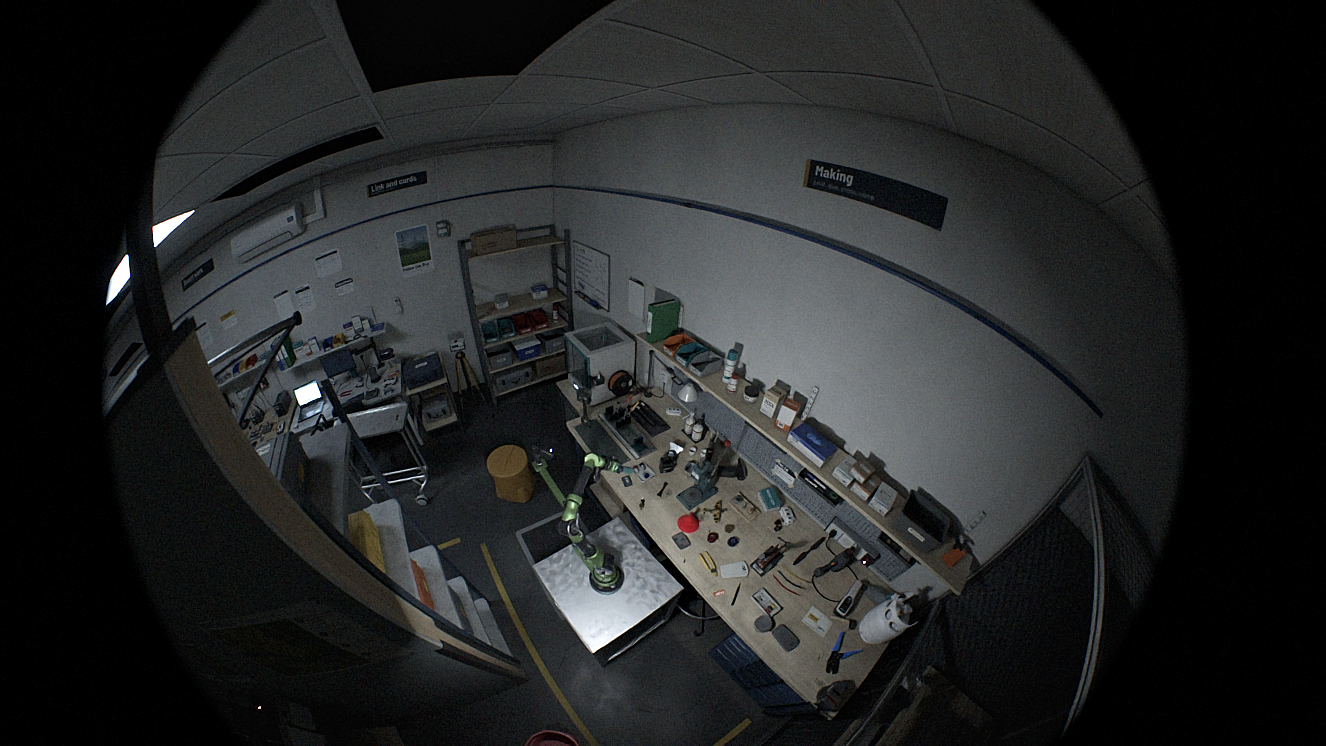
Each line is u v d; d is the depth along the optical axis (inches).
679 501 71.25
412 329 119.04
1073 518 16.73
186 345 5.15
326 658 17.09
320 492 24.28
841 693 32.90
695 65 30.39
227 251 44.85
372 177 77.80
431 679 32.72
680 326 86.52
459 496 104.19
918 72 13.64
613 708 55.97
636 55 28.04
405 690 30.48
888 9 7.26
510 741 43.80
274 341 73.69
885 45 12.15
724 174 58.59
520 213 122.80
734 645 53.06
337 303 91.76
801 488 66.89
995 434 30.70
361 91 19.48
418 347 124.52
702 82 37.92
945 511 39.58
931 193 29.75
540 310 153.66
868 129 32.81
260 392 77.48
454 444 123.69
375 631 20.70
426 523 92.84
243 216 44.96
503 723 47.73
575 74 35.44
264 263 60.40
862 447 52.88
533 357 146.43
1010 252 22.93
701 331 80.99
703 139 58.68
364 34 8.33
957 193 26.49
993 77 6.78
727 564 58.47
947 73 10.87
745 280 64.74
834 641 43.60
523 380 149.42
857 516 55.50
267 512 11.03
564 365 159.73
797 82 29.23
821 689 35.85
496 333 134.74
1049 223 15.87
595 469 112.00
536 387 158.19
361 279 94.70
